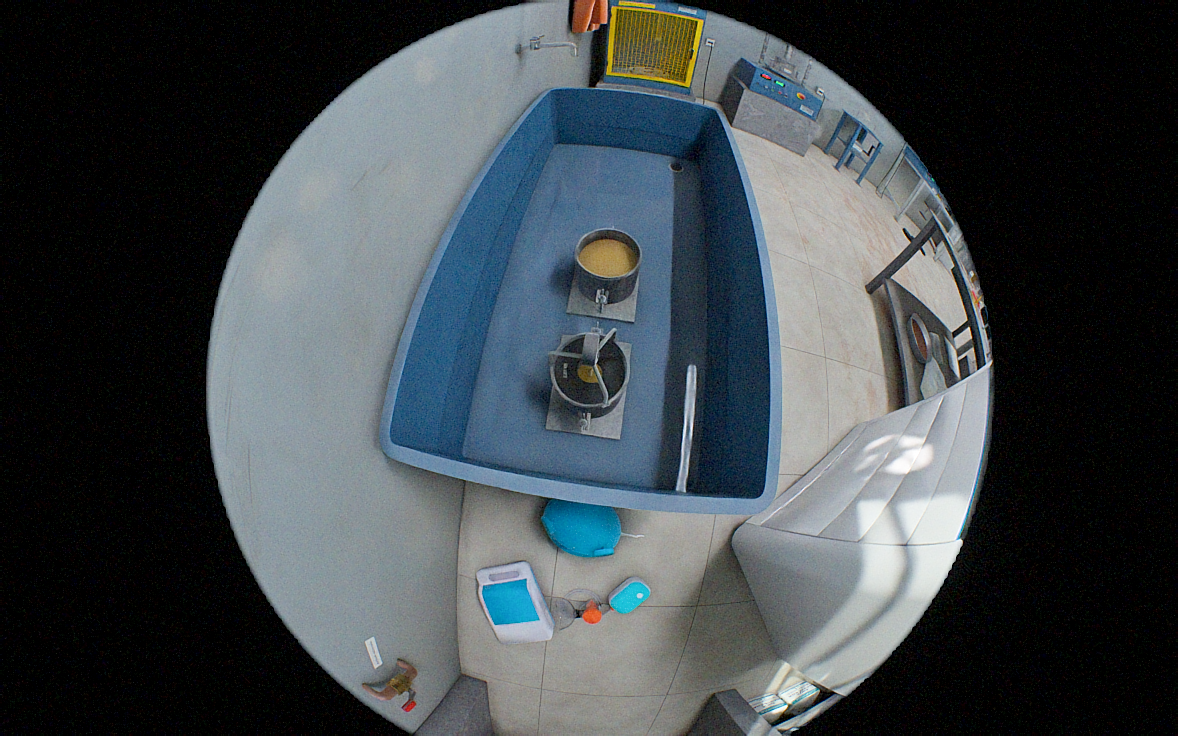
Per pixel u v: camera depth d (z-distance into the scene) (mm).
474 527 888
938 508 217
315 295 261
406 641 444
